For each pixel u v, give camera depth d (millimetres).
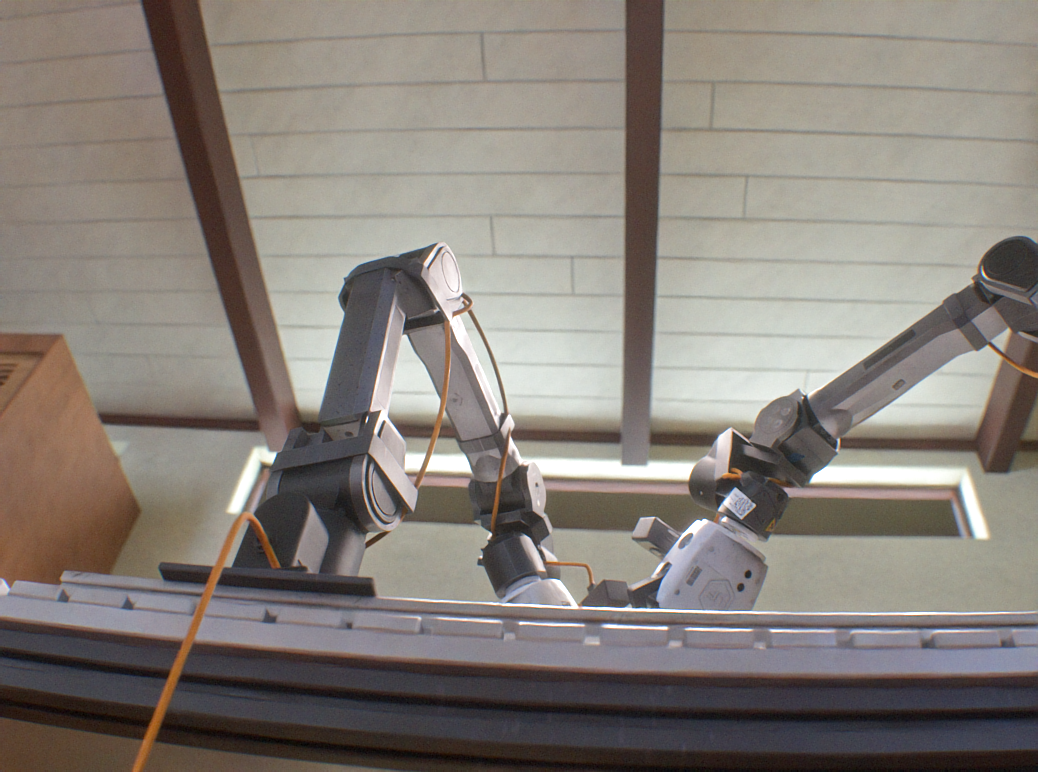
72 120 2570
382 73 2405
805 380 2911
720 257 2660
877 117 2334
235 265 2665
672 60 2305
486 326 2905
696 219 2590
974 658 462
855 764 443
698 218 2589
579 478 3118
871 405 912
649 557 2723
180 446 3200
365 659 494
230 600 545
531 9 2258
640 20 2101
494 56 2347
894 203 2485
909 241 2554
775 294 2719
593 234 2657
